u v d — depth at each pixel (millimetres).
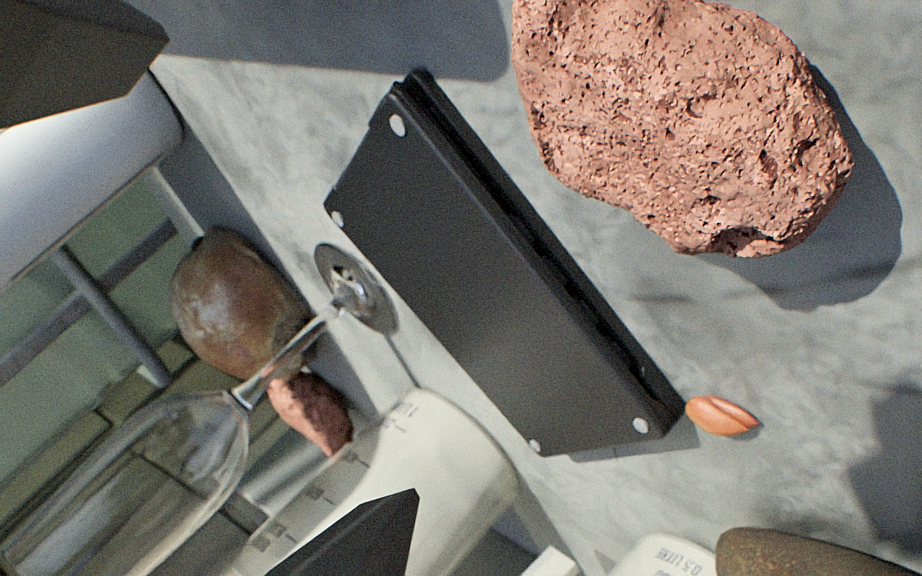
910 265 184
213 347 483
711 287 234
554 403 322
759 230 166
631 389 277
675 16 153
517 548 556
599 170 181
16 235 369
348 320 454
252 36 300
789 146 151
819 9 156
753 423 263
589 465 382
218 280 452
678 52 152
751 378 253
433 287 317
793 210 159
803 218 161
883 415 226
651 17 152
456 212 266
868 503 260
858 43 155
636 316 269
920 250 180
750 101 150
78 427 929
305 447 681
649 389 283
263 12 283
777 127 151
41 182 368
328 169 337
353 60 269
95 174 381
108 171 385
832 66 162
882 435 232
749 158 153
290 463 676
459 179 251
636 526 398
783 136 151
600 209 241
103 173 384
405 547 85
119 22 70
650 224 181
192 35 330
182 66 357
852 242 190
